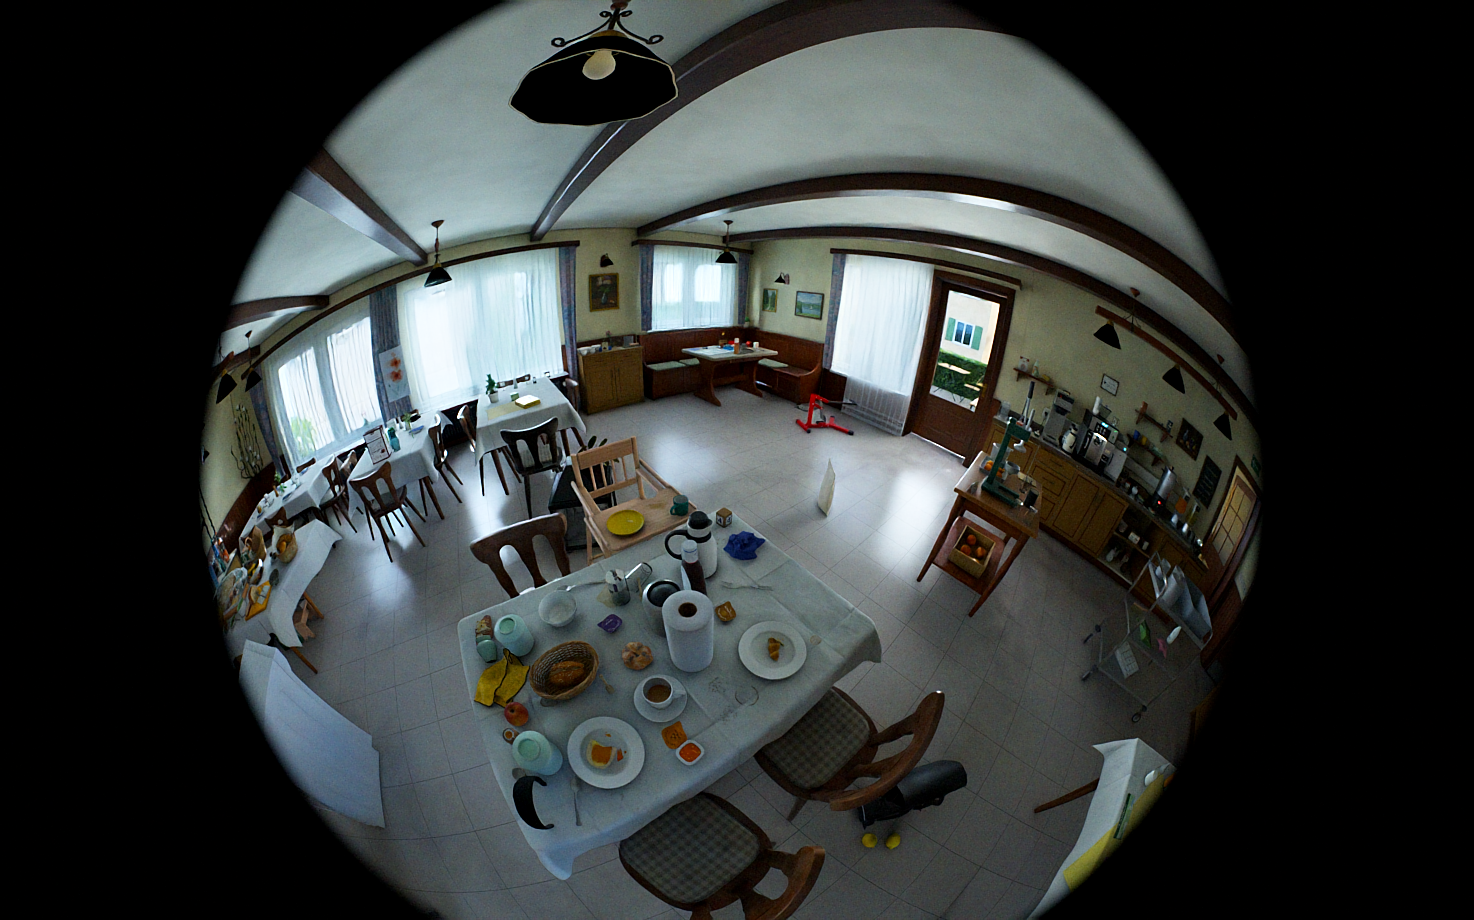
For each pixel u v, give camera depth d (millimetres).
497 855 451
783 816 883
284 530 650
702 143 1277
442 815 487
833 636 937
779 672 817
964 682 1357
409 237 1365
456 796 626
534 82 171
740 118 962
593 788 502
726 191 2278
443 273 1699
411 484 2680
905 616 1814
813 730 883
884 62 328
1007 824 525
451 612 1542
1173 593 499
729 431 4017
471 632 800
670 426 4078
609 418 4263
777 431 4094
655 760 596
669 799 518
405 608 1437
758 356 4829
